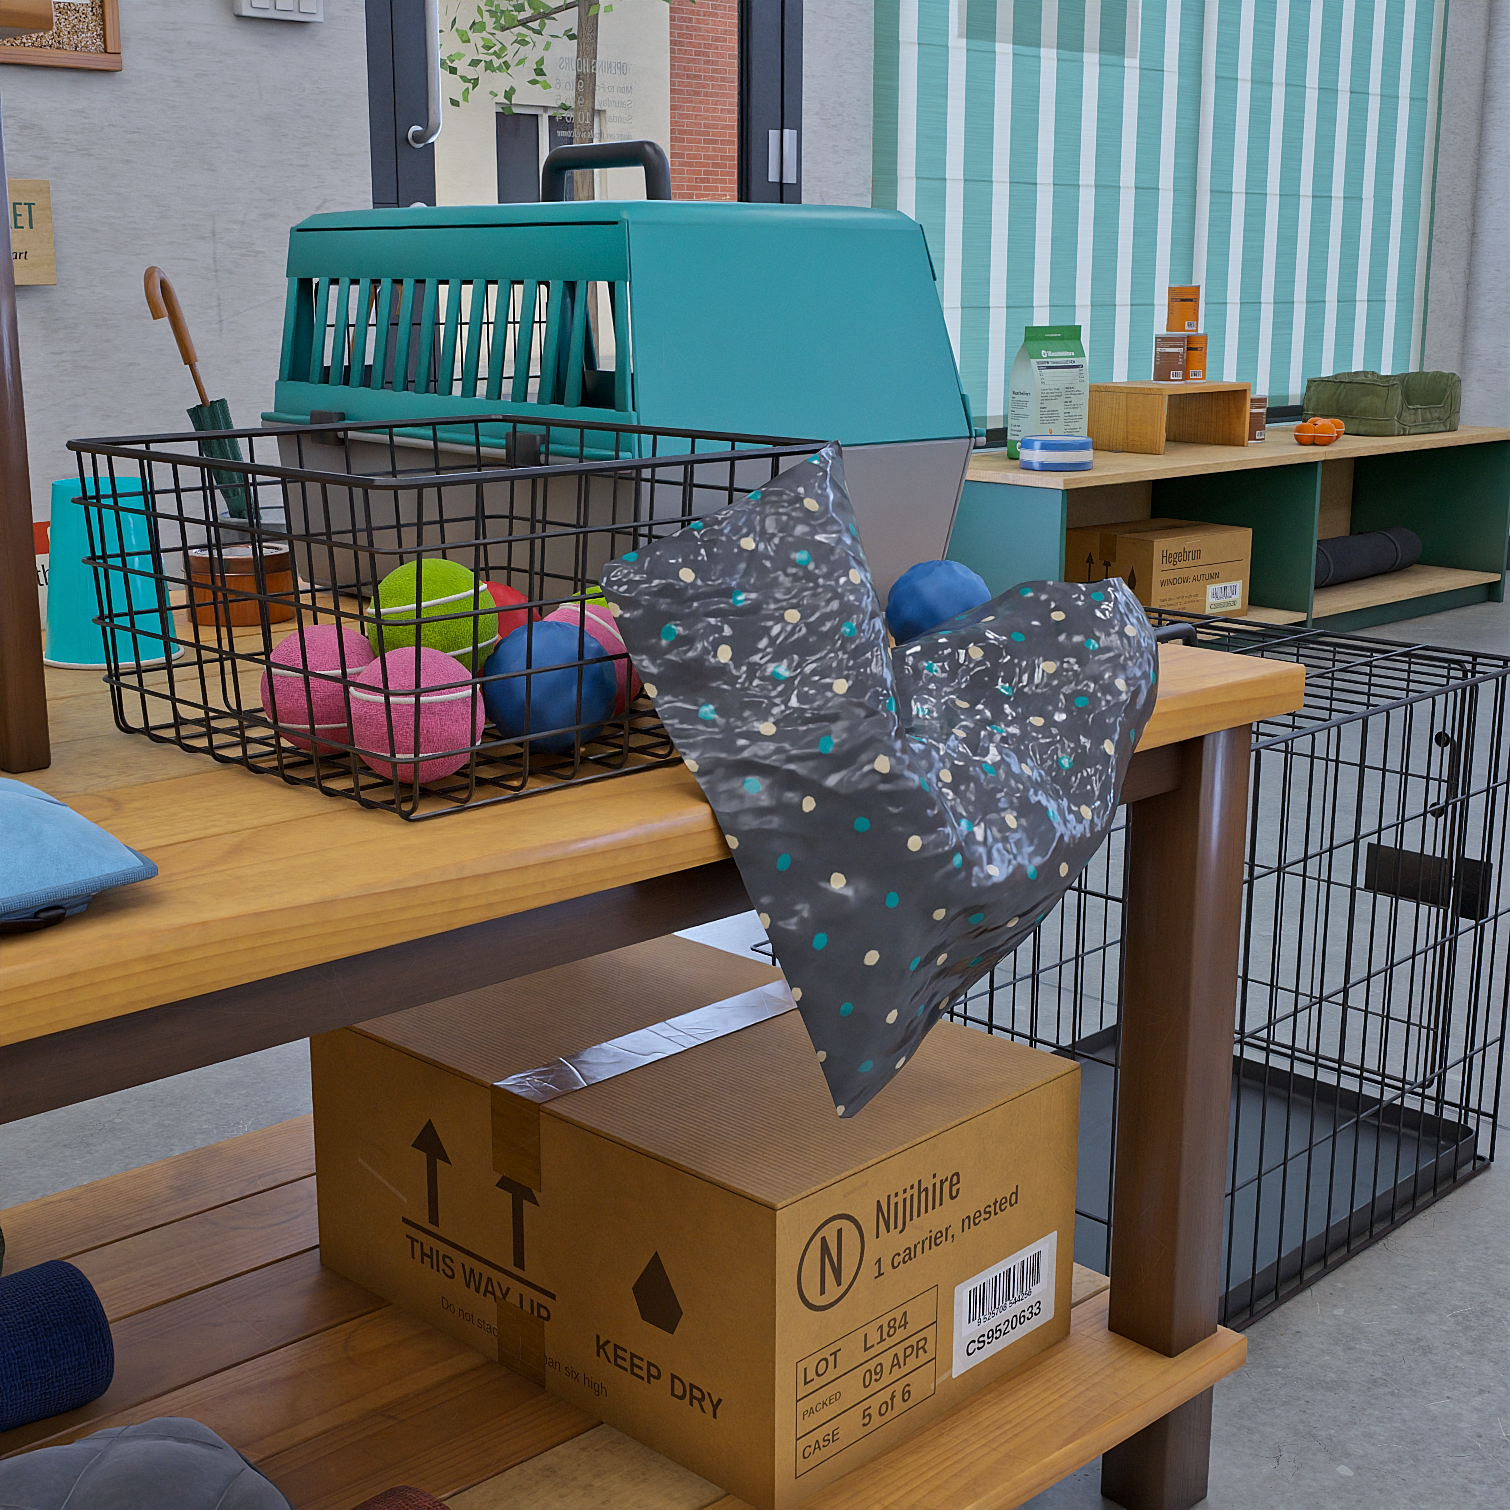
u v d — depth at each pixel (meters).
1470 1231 1.862
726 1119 1.285
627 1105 1.306
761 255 1.320
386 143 3.406
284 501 0.942
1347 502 5.626
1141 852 1.345
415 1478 1.252
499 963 0.951
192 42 3.144
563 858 0.922
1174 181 4.844
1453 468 5.409
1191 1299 1.397
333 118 3.331
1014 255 4.493
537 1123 1.310
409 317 1.438
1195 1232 1.386
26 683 1.027
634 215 1.260
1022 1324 1.378
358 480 0.894
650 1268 1.255
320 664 1.019
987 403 4.510
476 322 1.373
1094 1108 2.105
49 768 1.044
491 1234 1.365
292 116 3.280
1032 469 4.152
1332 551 5.064
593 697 1.024
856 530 1.062
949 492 1.437
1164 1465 1.412
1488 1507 1.447
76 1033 0.809
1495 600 5.380
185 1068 0.845
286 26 3.247
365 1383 1.358
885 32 4.117
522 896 0.909
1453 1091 2.179
